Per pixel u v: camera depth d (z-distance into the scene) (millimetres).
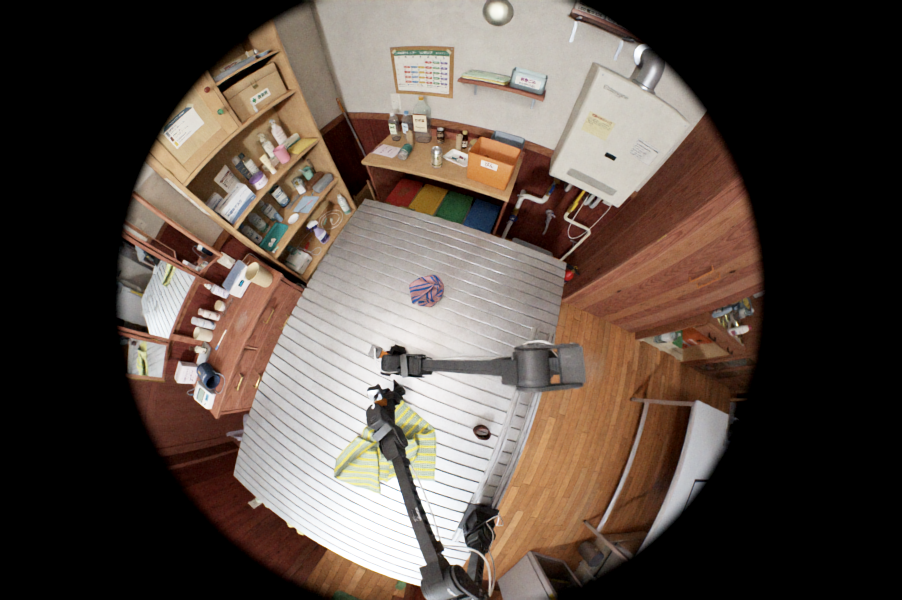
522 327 873
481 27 502
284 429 703
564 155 792
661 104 342
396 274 966
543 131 906
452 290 936
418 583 434
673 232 597
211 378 723
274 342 1061
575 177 864
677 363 1415
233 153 655
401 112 1111
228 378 745
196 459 704
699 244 535
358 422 735
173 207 479
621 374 1433
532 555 843
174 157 295
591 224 1306
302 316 893
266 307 936
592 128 607
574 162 796
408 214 1097
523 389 309
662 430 1190
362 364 820
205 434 894
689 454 572
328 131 1183
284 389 769
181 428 680
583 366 306
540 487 1147
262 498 553
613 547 564
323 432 712
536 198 1256
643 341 1526
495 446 692
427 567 210
